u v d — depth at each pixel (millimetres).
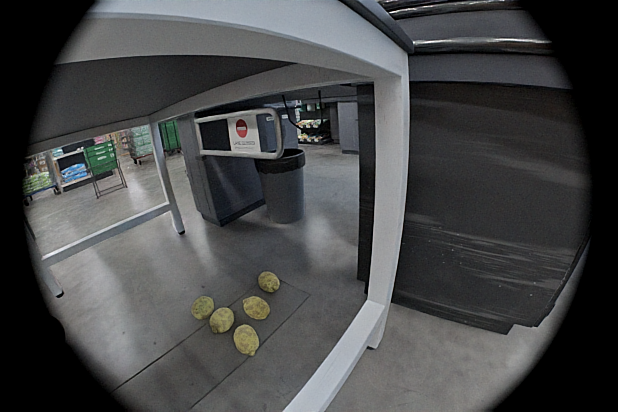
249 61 329
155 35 69
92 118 506
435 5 299
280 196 1258
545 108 284
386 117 333
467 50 302
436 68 358
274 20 97
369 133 538
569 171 284
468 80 328
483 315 488
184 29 72
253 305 676
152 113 937
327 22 132
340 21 144
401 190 366
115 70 199
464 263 490
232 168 1325
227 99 548
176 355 543
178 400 408
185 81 389
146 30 62
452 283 525
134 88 323
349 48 161
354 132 2752
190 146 1199
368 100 508
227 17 77
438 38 328
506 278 426
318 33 127
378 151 362
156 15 55
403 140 332
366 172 581
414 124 465
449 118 413
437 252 529
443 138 436
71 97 230
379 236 417
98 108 391
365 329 414
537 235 357
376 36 202
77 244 772
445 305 557
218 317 627
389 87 312
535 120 304
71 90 201
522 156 341
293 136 2095
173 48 90
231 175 1327
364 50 183
